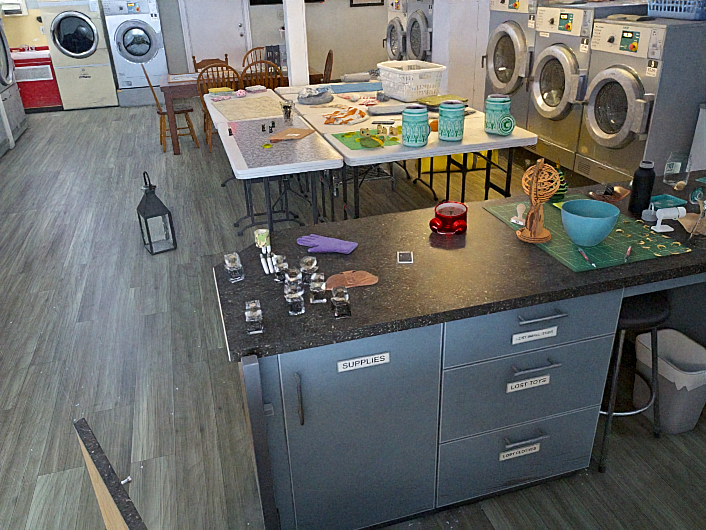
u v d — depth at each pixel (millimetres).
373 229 2177
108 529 1394
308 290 1774
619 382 2764
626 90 4075
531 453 2049
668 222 2141
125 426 2608
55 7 8496
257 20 9582
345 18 9953
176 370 2969
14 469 2399
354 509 1918
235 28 9568
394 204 4976
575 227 1926
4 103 7145
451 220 2097
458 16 6664
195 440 2514
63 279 3926
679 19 4054
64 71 8858
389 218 2268
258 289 1790
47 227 4777
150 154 6674
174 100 9607
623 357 2938
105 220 4873
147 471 2365
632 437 2442
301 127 3966
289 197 5223
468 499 2153
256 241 2036
